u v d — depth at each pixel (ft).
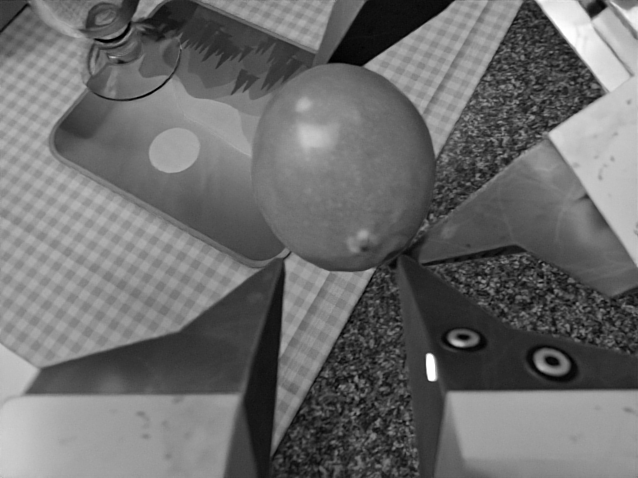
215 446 0.222
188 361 0.278
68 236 0.964
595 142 0.335
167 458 0.218
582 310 0.868
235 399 0.244
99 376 0.270
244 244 0.929
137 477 0.211
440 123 1.010
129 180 0.989
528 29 1.089
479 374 0.262
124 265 0.937
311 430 0.820
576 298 0.876
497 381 0.258
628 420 0.226
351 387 0.841
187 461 0.216
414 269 0.404
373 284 0.903
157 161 1.002
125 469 0.214
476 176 0.969
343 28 0.526
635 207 0.317
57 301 0.918
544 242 0.364
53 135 1.036
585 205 0.344
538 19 1.097
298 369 0.851
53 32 1.149
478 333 0.296
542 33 1.083
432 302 0.343
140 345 0.297
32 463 0.218
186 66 1.083
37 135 1.050
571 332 0.855
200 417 0.235
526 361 0.268
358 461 0.800
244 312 0.337
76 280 0.931
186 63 1.086
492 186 0.396
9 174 1.020
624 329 0.853
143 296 0.913
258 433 0.293
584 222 0.343
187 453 0.220
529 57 1.062
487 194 0.400
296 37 1.109
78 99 1.066
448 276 0.901
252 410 0.275
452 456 0.235
